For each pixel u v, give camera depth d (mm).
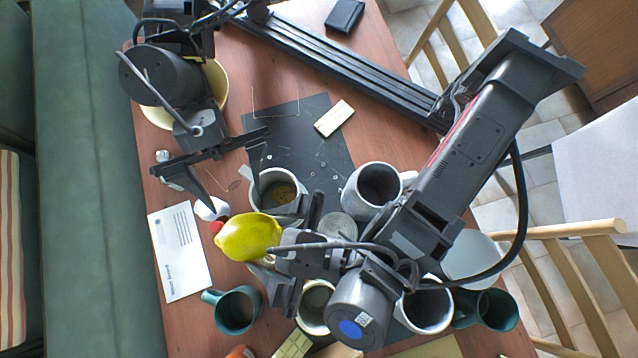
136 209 772
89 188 669
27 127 756
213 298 564
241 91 786
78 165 679
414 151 740
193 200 702
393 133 753
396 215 270
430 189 276
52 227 637
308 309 595
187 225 684
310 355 606
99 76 789
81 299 597
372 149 741
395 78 753
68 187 663
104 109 767
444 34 908
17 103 738
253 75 800
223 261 664
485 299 641
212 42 362
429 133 754
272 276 370
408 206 268
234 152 737
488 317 615
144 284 710
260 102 777
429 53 997
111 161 731
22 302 577
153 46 277
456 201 272
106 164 714
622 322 1311
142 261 730
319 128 746
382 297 267
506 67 287
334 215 583
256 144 393
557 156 1133
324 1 872
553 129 1573
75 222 641
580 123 1583
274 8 863
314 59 770
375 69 765
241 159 732
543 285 777
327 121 751
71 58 761
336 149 739
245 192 708
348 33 821
